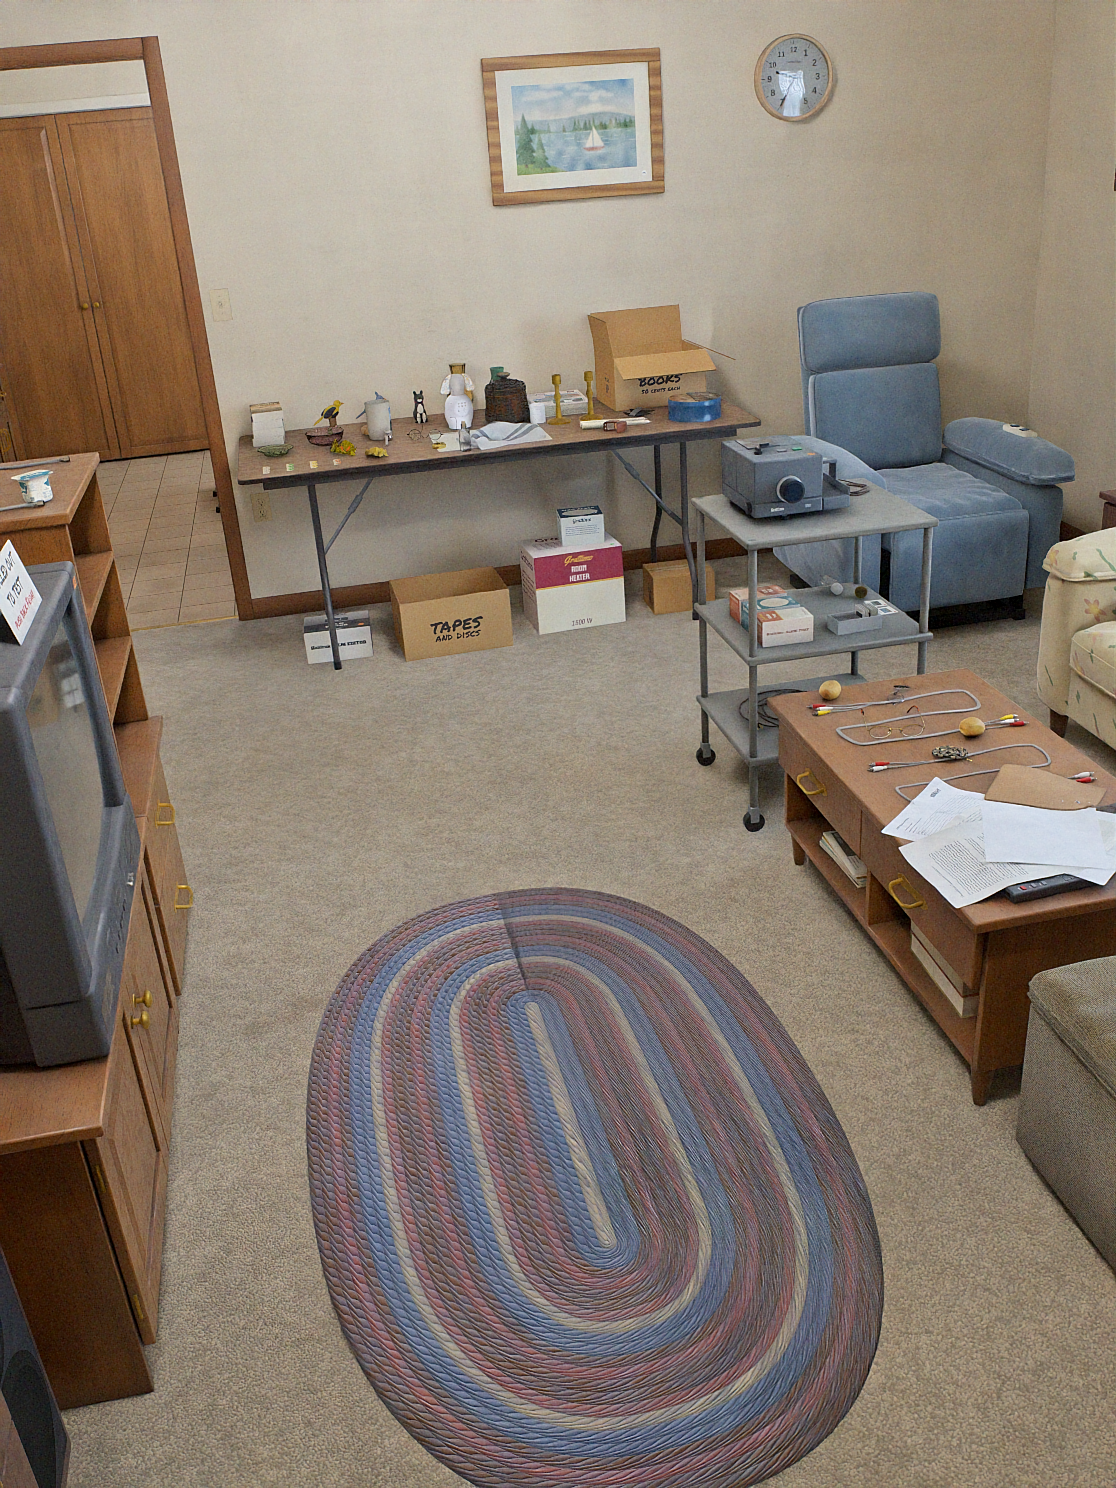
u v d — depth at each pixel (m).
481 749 4.114
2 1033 1.888
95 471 2.833
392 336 5.041
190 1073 2.766
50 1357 1.982
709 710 3.733
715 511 3.450
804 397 5.038
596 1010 2.864
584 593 4.969
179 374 8.174
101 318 7.947
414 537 5.380
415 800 3.831
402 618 4.759
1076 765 2.787
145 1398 2.043
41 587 2.128
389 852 3.568
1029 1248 2.198
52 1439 1.855
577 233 5.026
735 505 3.489
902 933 2.854
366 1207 2.379
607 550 4.924
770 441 3.413
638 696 4.403
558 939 3.123
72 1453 1.959
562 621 4.992
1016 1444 1.876
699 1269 2.201
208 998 3.008
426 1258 2.261
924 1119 2.498
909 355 4.931
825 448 4.640
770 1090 2.595
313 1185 2.441
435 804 3.803
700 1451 1.895
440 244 4.940
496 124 4.777
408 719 4.357
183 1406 2.029
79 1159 1.846
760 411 5.465
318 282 4.906
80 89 7.420
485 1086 2.660
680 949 3.052
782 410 5.483
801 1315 2.103
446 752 4.113
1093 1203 2.114
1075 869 2.373
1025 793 2.659
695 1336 2.079
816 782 3.011
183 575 5.990
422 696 4.523
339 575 5.379
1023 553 4.571
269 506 5.202
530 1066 2.709
